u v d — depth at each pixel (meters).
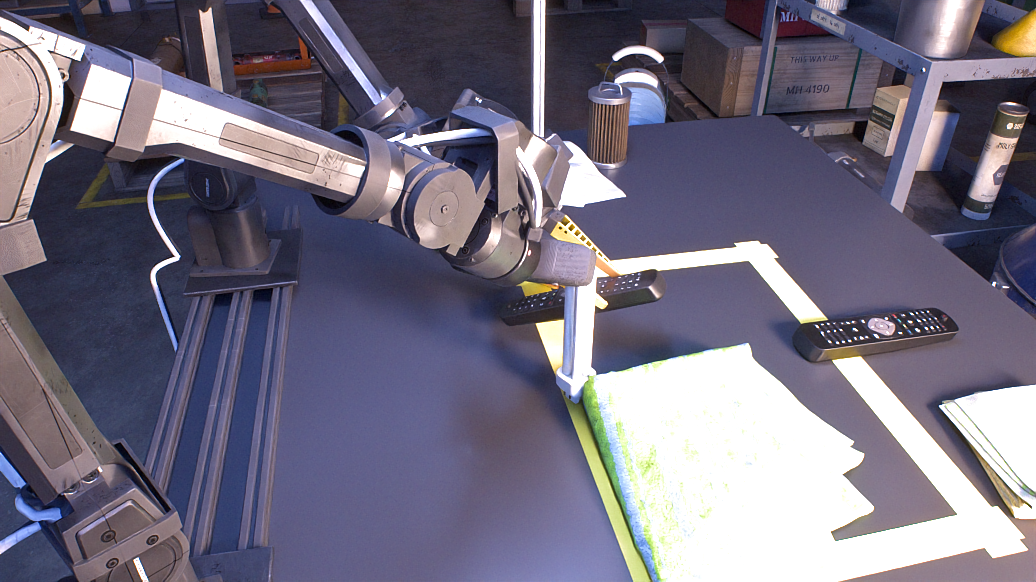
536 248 0.624
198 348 0.825
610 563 0.601
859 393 0.766
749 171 1.210
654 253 1.000
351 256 1.001
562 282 0.634
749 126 1.371
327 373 0.801
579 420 0.738
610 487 0.667
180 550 0.442
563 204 1.104
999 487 0.648
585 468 0.686
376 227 1.066
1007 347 0.825
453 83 3.706
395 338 0.851
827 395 0.764
